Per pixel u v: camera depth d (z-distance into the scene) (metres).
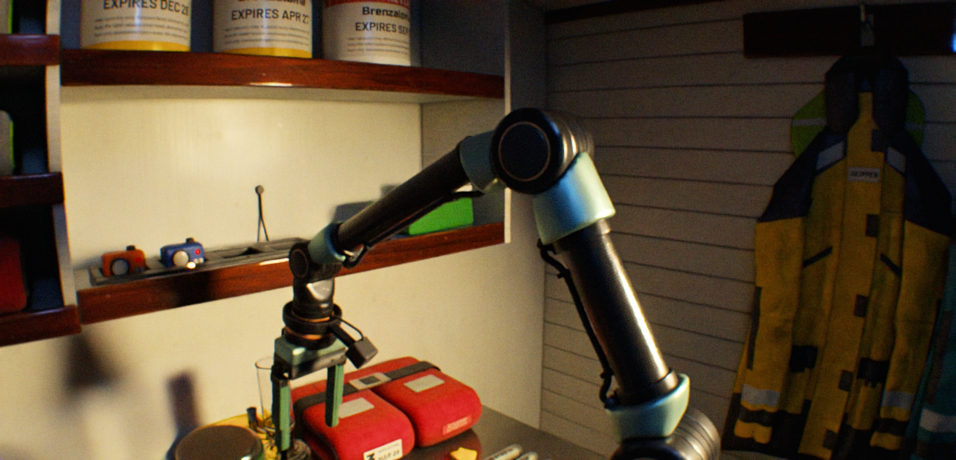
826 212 0.932
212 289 0.666
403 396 1.003
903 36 0.832
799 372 0.987
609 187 1.395
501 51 1.015
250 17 0.725
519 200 1.469
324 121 1.037
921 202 0.796
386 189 1.158
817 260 0.945
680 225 1.258
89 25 0.595
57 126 0.502
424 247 0.916
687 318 1.264
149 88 0.649
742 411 1.036
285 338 0.593
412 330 1.246
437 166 0.455
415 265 1.235
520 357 1.542
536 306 1.570
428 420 0.950
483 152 0.413
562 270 0.404
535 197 0.387
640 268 1.350
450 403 0.991
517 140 0.385
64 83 0.515
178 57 0.606
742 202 1.140
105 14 0.588
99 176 0.756
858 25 0.858
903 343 0.827
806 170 0.924
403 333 1.228
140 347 0.820
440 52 1.139
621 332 0.369
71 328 0.518
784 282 0.959
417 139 1.204
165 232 0.841
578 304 0.398
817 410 0.969
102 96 0.695
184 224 0.863
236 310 0.943
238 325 0.948
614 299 0.372
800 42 0.985
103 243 0.769
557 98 1.485
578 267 0.383
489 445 0.988
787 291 0.959
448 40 1.117
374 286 1.159
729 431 1.086
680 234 1.261
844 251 0.915
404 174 1.188
